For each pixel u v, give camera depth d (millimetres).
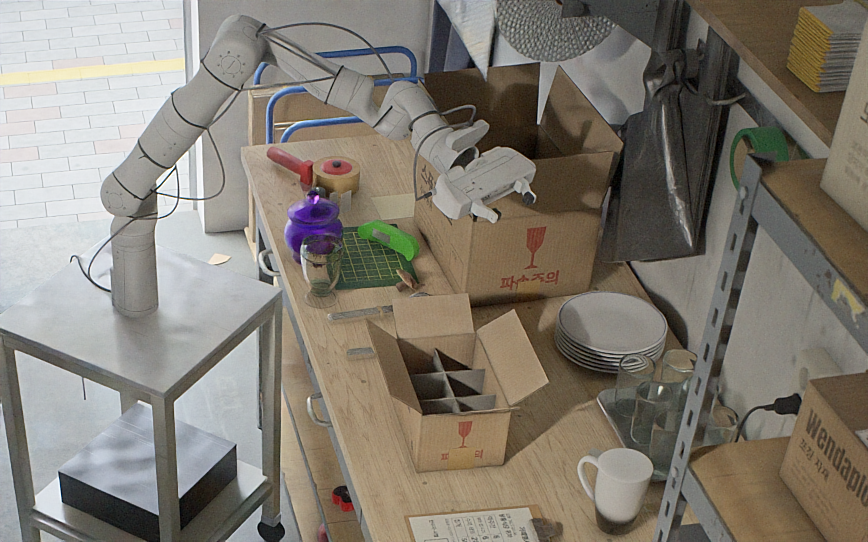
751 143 2387
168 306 3131
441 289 3025
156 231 4772
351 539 3088
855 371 2282
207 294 3163
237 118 4504
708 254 2737
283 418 3829
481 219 2832
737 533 1735
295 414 3404
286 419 3826
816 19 1806
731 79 2554
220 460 3414
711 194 2695
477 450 2575
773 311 2518
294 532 3697
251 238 4616
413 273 3065
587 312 2862
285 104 4291
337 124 4001
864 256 1442
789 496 1783
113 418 4049
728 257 1646
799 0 2045
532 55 2826
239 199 4697
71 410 4079
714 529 1774
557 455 2626
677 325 2912
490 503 2533
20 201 4928
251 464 3896
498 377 2579
